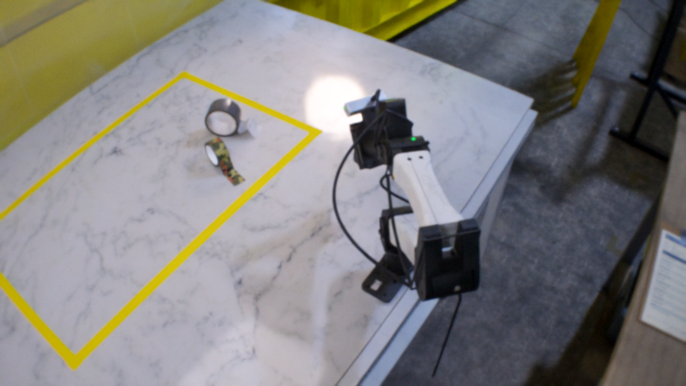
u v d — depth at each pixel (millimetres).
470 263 812
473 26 3600
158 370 983
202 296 1105
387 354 1714
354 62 1690
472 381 1875
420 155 936
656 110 3018
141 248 1187
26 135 1468
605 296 2108
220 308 1086
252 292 1114
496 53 3365
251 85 1606
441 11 3737
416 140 968
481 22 3646
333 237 1215
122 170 1360
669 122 2940
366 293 1115
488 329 2024
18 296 1080
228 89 1594
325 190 1313
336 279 1139
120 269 1145
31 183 1328
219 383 971
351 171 1357
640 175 2611
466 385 1865
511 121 1500
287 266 1161
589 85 3162
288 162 1378
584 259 2245
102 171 1358
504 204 2469
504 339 1991
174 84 1618
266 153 1401
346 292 1117
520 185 2554
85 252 1175
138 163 1378
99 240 1200
